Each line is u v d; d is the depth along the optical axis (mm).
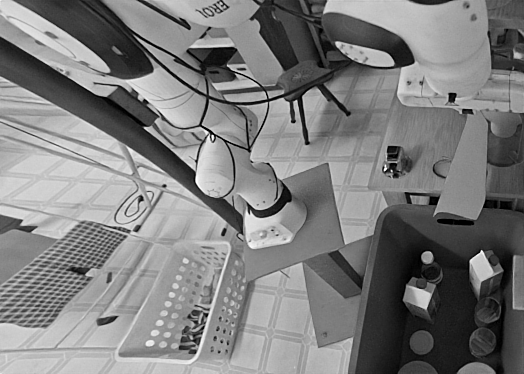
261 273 890
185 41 410
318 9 1951
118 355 1192
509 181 827
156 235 1781
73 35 332
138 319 1267
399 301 962
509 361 815
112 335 1493
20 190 1974
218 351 1416
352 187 1886
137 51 363
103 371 1413
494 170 844
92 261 1342
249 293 1594
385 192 868
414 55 313
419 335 978
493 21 490
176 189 1952
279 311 1549
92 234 1335
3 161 2098
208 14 315
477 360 966
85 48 342
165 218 1840
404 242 969
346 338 1475
